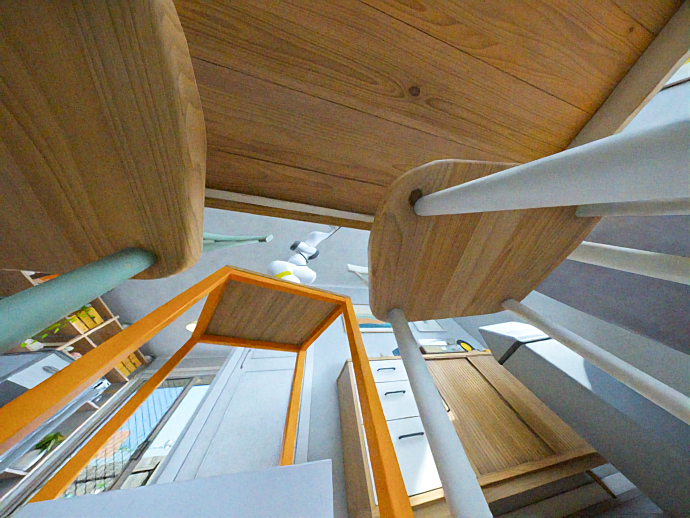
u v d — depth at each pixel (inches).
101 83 4.55
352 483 28.76
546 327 11.32
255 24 10.79
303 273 30.32
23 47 4.07
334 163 15.83
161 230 6.87
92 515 4.65
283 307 18.51
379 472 6.77
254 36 11.05
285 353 56.46
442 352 52.43
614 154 2.05
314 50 11.76
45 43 4.09
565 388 30.50
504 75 14.04
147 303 96.18
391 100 13.88
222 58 11.37
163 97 4.85
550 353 34.26
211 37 10.82
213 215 74.99
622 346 43.85
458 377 45.17
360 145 15.33
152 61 4.47
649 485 23.16
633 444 23.88
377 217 8.33
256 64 11.73
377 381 39.39
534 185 2.92
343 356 59.05
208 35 10.76
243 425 37.48
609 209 8.43
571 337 10.39
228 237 19.97
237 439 35.24
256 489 6.15
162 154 5.55
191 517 5.20
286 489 6.44
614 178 2.07
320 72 12.40
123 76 4.54
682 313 18.02
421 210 7.35
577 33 13.25
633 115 14.66
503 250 10.43
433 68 13.17
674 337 18.27
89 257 7.05
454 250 9.84
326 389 47.61
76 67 4.35
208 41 10.89
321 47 11.73
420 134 15.54
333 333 68.83
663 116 43.88
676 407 7.43
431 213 6.91
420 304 12.33
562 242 10.81
